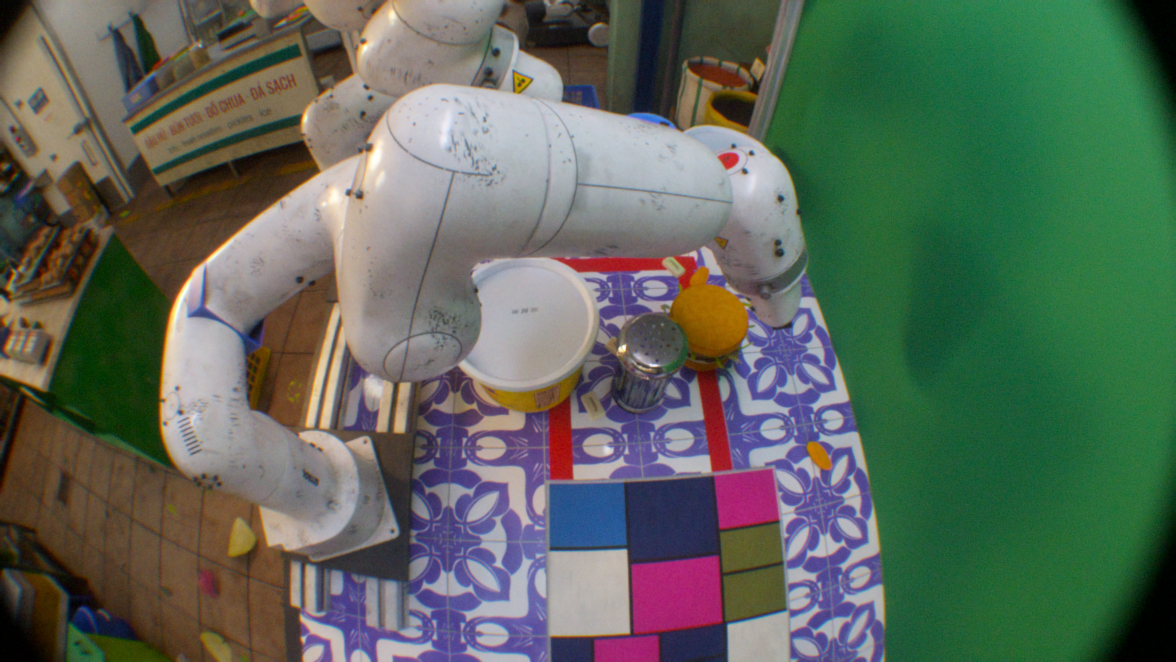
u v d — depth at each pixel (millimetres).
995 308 268
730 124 1241
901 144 390
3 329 422
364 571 382
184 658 647
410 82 256
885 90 392
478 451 514
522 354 455
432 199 147
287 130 1932
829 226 588
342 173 248
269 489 261
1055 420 173
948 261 339
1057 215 169
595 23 2758
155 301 1068
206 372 219
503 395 478
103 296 763
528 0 3553
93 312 709
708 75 1540
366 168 150
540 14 2715
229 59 1425
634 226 204
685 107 1589
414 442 474
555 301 492
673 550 445
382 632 376
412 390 522
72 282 602
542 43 2835
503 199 159
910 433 401
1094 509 101
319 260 283
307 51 1578
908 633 298
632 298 642
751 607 398
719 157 281
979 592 210
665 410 546
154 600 758
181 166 1903
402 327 194
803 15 527
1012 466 222
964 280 315
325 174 253
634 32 1575
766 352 592
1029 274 217
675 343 446
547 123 167
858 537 434
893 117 392
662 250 230
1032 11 116
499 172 154
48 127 1096
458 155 144
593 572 432
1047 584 123
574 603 412
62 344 539
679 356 439
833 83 505
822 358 585
